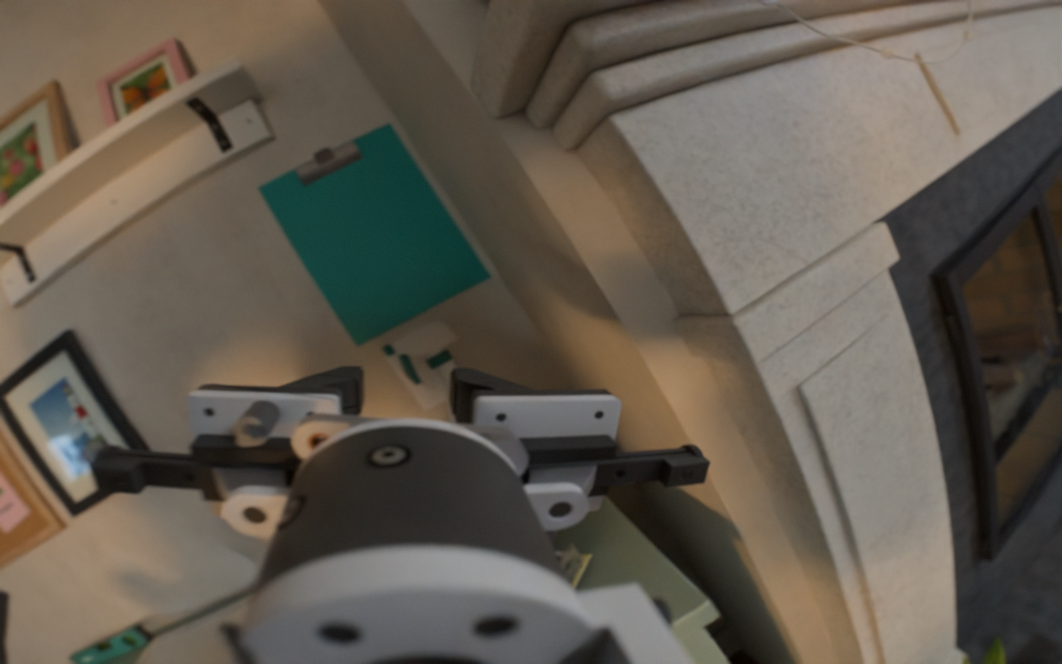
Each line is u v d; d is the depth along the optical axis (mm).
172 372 597
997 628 513
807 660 442
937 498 367
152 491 594
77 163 444
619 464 129
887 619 362
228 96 534
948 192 423
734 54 254
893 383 326
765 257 296
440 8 307
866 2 264
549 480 117
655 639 54
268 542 640
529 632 54
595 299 376
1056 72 419
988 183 447
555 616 54
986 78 357
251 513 90
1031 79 390
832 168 307
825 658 450
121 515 581
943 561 377
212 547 619
